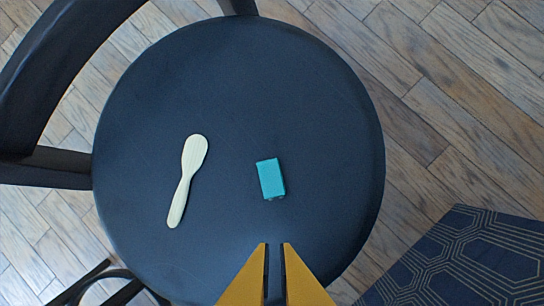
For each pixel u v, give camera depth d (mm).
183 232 318
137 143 332
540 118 870
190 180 316
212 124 319
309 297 103
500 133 883
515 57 888
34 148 299
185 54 331
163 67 334
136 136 332
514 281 517
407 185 912
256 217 307
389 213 915
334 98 306
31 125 285
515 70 886
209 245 313
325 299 101
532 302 462
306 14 982
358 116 303
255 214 308
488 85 894
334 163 302
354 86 308
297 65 313
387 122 929
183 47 332
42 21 248
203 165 317
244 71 318
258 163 292
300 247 302
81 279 873
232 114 316
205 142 313
